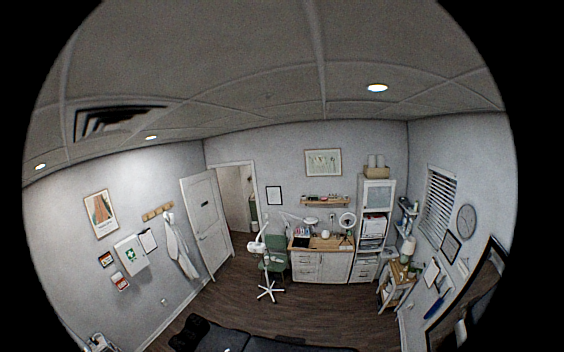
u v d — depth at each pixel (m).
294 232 2.667
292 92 0.792
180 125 1.152
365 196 1.750
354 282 2.172
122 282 1.033
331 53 0.349
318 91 0.777
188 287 2.178
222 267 2.919
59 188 0.482
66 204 0.571
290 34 0.264
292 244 2.289
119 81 0.234
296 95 0.857
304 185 2.391
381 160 1.687
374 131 1.822
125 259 1.178
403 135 1.659
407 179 1.794
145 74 0.279
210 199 2.780
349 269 2.054
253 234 4.363
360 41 0.250
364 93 0.741
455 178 0.705
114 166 1.229
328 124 2.029
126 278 1.173
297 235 2.494
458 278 0.410
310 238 2.426
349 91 0.739
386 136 1.772
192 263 2.388
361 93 0.749
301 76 0.560
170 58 0.263
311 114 1.583
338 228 2.387
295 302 2.072
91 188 0.922
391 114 1.318
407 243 1.359
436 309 0.492
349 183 2.152
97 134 0.458
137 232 1.506
